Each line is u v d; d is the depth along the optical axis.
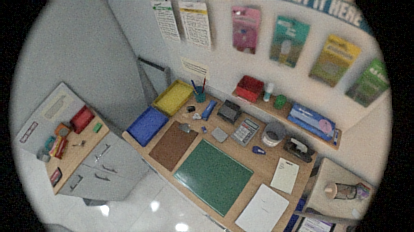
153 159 0.735
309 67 0.376
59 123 0.864
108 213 1.363
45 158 0.768
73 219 1.317
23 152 2.005
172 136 0.789
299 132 0.634
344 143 0.475
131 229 1.261
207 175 0.659
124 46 1.068
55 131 0.822
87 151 0.809
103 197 1.107
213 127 0.790
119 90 1.235
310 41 0.319
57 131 0.820
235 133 0.733
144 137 0.809
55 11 0.541
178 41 0.624
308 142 0.637
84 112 0.997
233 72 0.616
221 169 0.665
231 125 0.782
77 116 0.969
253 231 0.494
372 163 0.406
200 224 1.246
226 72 0.644
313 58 0.347
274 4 0.308
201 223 1.250
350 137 0.434
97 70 0.981
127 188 1.362
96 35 0.844
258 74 0.535
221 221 0.546
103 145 0.905
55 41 0.636
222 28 0.474
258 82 0.554
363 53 0.232
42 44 0.575
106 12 0.809
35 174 1.703
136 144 0.795
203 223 1.248
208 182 0.641
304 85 0.433
